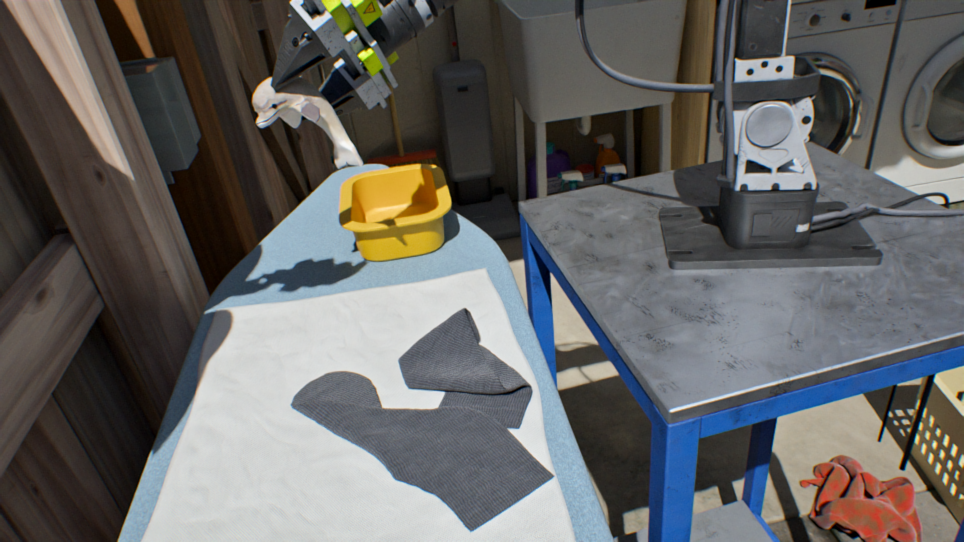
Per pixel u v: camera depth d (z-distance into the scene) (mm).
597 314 664
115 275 776
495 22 2588
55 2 629
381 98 718
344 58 656
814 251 698
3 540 617
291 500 543
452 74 2483
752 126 645
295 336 737
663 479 585
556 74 2147
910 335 587
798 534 1454
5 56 645
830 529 1469
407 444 570
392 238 838
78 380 783
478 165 2683
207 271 1129
